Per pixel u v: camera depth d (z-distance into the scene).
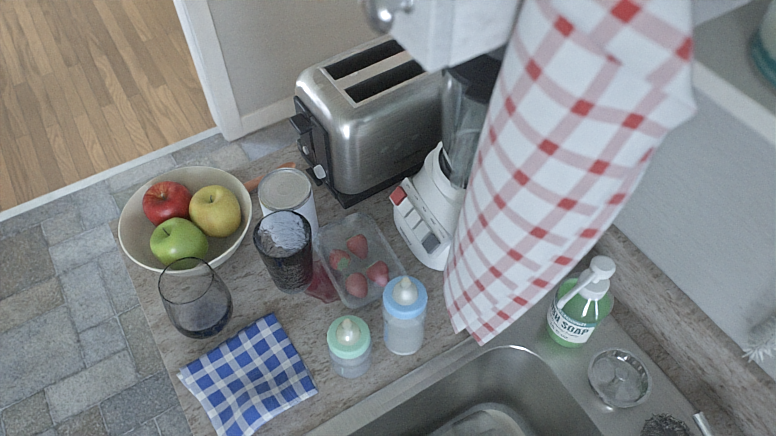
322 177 0.959
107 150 2.312
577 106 0.417
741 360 0.720
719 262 0.702
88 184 2.208
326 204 0.993
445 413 0.925
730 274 0.695
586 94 0.409
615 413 0.780
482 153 0.534
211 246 0.937
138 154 2.298
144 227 0.929
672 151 0.691
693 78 0.435
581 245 0.541
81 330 1.862
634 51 0.367
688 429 0.737
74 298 1.929
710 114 0.624
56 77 2.568
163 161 2.276
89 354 1.815
